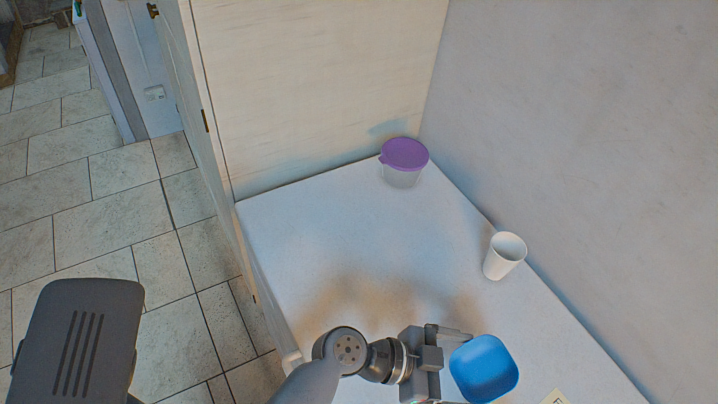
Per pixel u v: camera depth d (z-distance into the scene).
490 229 0.956
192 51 0.715
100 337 0.334
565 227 0.863
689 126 0.560
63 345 0.314
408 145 1.014
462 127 1.067
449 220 0.966
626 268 0.750
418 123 1.222
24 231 1.816
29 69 2.798
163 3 0.965
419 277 0.853
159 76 2.094
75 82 2.698
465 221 0.967
